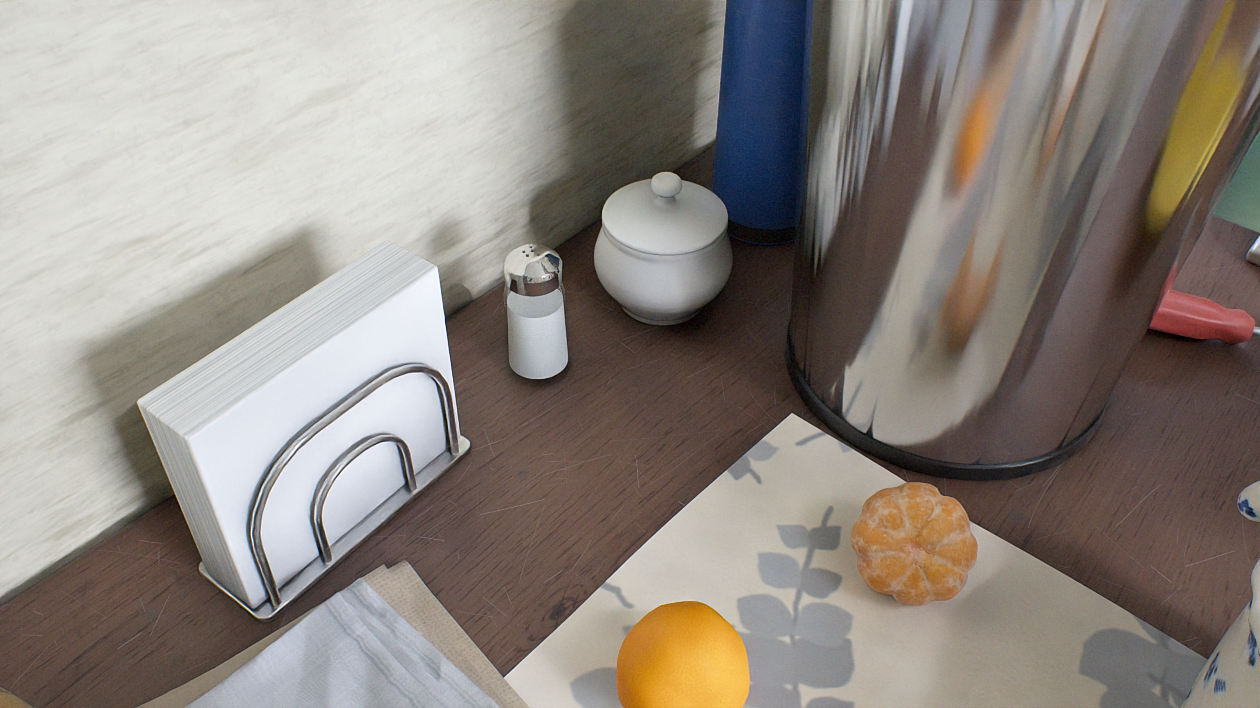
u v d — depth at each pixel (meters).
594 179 0.775
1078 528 0.584
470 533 0.577
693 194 0.681
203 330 0.570
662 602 0.546
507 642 0.529
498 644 0.528
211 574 0.547
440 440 0.606
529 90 0.678
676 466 0.613
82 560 0.561
